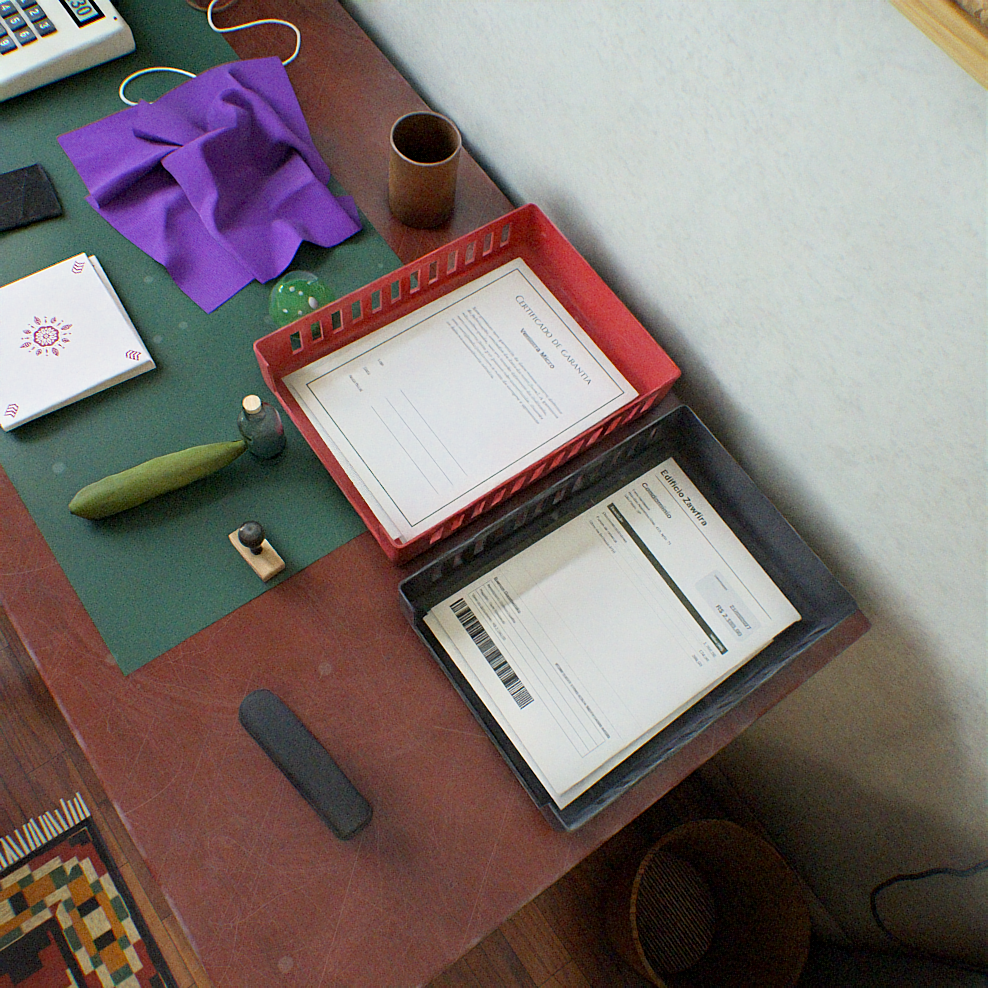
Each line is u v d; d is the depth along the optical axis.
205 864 0.760
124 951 1.384
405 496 0.895
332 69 1.115
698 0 0.717
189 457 0.862
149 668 0.816
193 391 0.926
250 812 0.779
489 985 1.425
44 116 1.041
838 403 0.822
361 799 0.752
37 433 0.891
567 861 0.790
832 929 1.437
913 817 1.081
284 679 0.825
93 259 0.966
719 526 0.915
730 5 0.695
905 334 0.719
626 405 0.969
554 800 0.798
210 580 0.853
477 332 0.978
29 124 1.034
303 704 0.818
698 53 0.745
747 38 0.697
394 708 0.825
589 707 0.831
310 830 0.778
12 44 1.029
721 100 0.751
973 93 0.575
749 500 0.896
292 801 0.786
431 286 0.993
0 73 1.020
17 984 1.353
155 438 0.902
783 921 1.288
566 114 0.933
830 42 0.640
